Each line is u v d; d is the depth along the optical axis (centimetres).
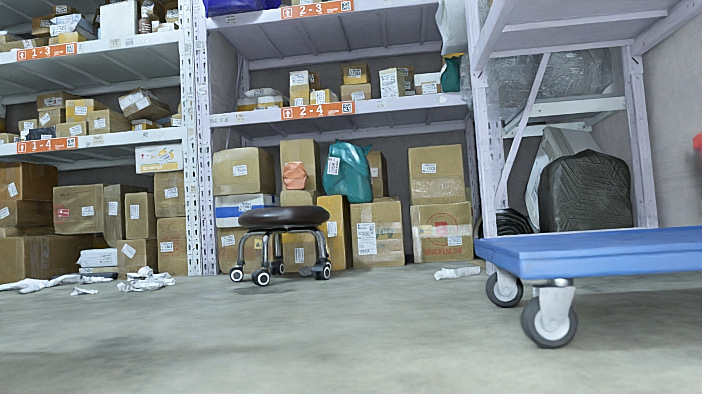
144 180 272.8
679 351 58.2
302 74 223.1
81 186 221.4
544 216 160.7
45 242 205.2
